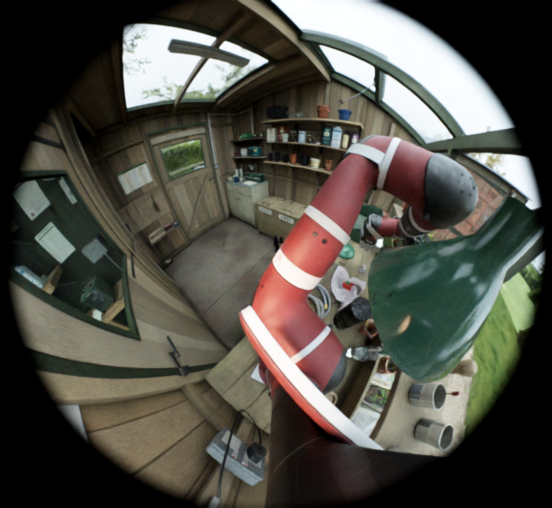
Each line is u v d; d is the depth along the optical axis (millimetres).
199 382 324
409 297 64
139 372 133
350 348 417
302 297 236
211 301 1451
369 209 1151
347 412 201
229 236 2315
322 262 201
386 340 64
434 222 111
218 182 2051
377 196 1181
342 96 668
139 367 146
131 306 295
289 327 207
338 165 175
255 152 1689
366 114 680
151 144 863
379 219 421
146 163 955
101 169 507
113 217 529
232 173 2182
